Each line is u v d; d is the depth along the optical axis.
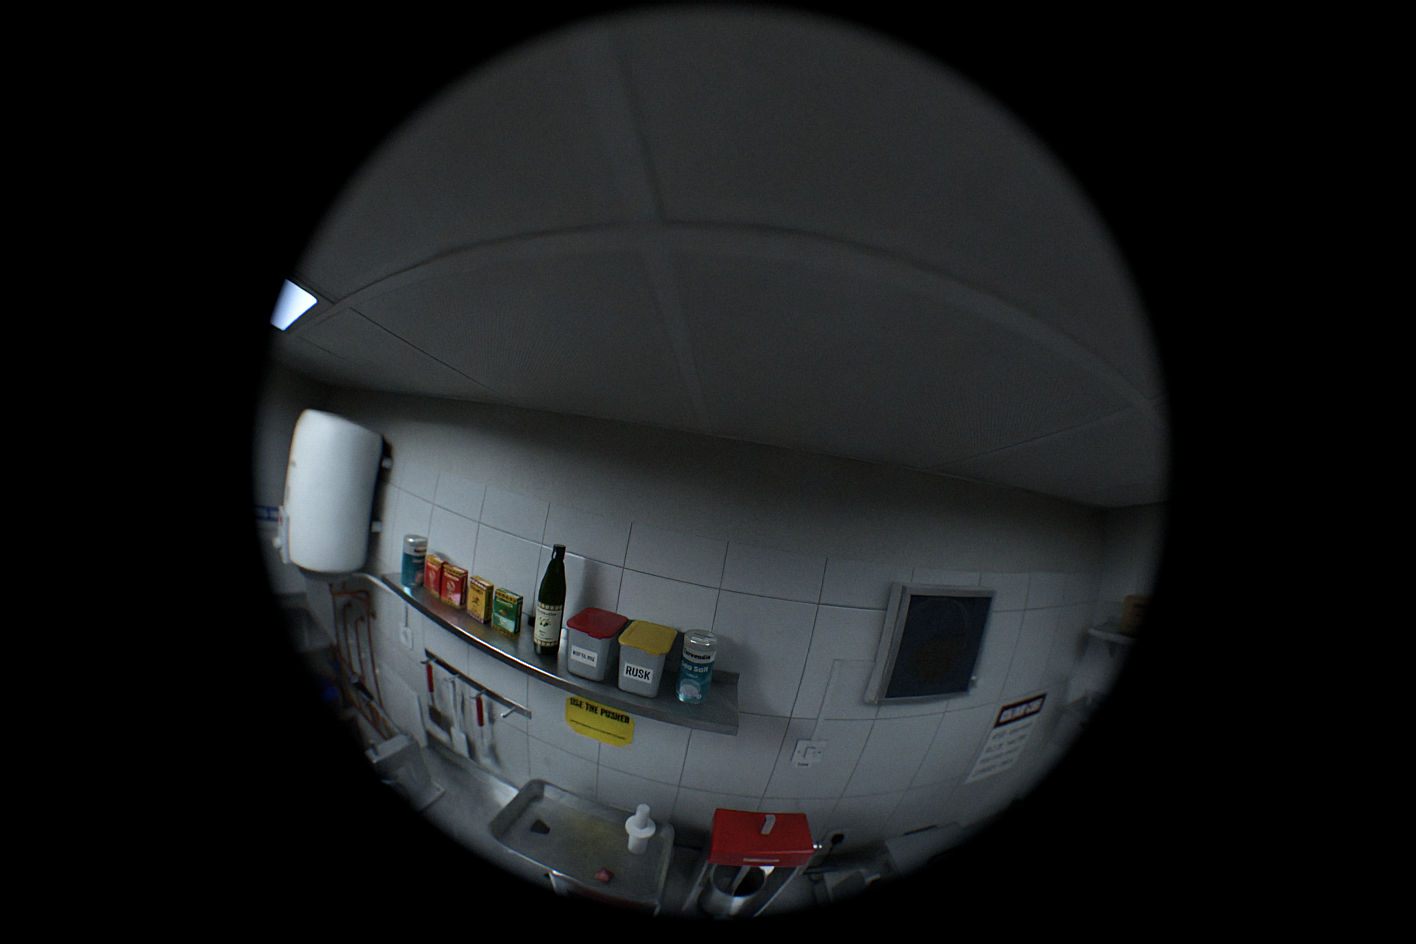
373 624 0.695
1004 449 0.411
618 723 0.615
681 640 0.656
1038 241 0.093
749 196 0.142
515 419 0.797
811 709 0.600
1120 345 0.107
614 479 0.744
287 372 0.612
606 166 0.127
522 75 0.057
